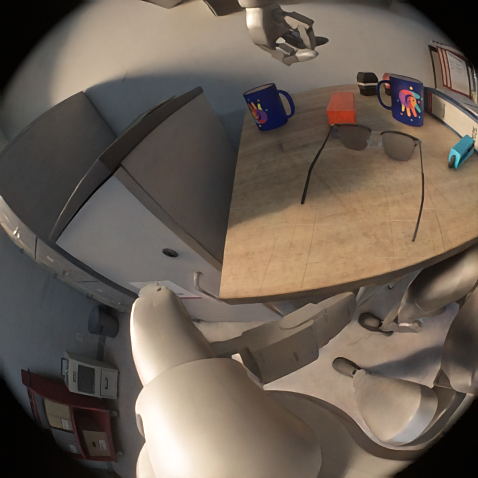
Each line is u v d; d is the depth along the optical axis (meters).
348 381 0.509
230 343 0.082
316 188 0.213
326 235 0.172
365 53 0.310
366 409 0.130
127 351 1.049
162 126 0.246
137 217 0.218
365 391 0.178
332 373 0.568
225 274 0.196
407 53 0.200
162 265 0.340
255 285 0.174
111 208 0.203
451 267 0.133
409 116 0.188
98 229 0.247
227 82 0.514
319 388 0.547
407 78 0.142
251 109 0.344
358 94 0.355
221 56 0.422
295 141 0.299
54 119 0.291
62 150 0.370
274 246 0.191
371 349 0.549
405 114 0.193
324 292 0.157
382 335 0.559
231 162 0.533
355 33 0.247
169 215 0.244
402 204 0.146
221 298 0.182
